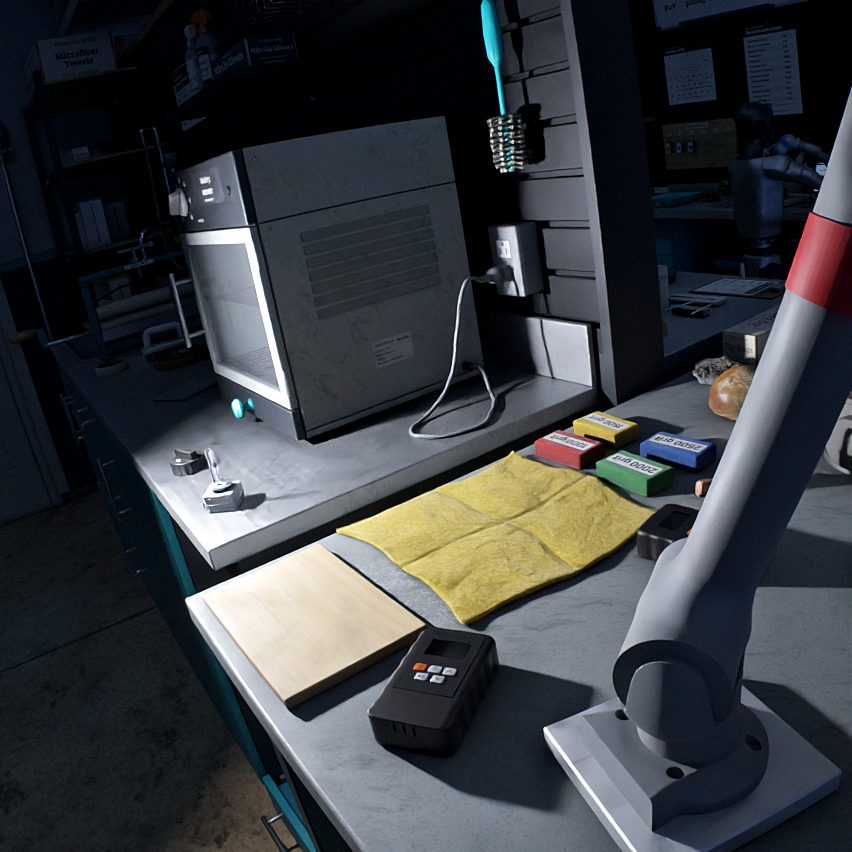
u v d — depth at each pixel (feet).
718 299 4.747
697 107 11.221
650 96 11.815
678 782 1.286
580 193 3.333
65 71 8.567
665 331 4.265
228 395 4.372
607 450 3.089
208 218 3.599
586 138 3.176
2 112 9.658
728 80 10.546
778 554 2.147
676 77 11.305
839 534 2.170
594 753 1.481
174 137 8.360
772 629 1.836
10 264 10.250
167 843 4.780
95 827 4.971
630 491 2.714
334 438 3.611
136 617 7.831
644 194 3.425
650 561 2.259
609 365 3.572
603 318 3.496
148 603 8.084
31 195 10.193
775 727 1.450
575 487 2.771
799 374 0.993
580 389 3.664
